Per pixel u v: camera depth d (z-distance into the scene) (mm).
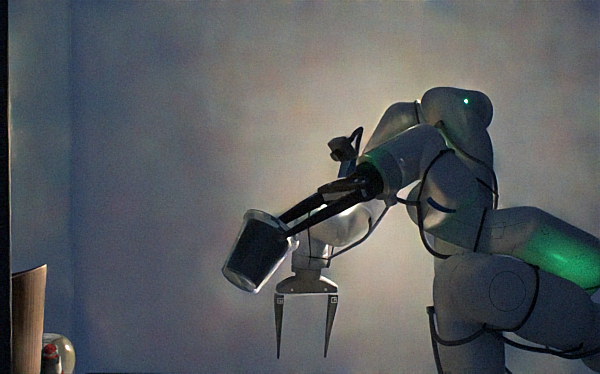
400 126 2258
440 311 1669
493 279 1559
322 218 1635
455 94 2163
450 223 1840
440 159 1748
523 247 1776
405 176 1738
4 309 1299
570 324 1590
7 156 1304
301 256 2422
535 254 1780
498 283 1559
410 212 1818
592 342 1687
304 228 1625
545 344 1621
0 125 1300
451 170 1741
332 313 2492
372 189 1669
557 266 1788
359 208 2420
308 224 1627
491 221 1839
